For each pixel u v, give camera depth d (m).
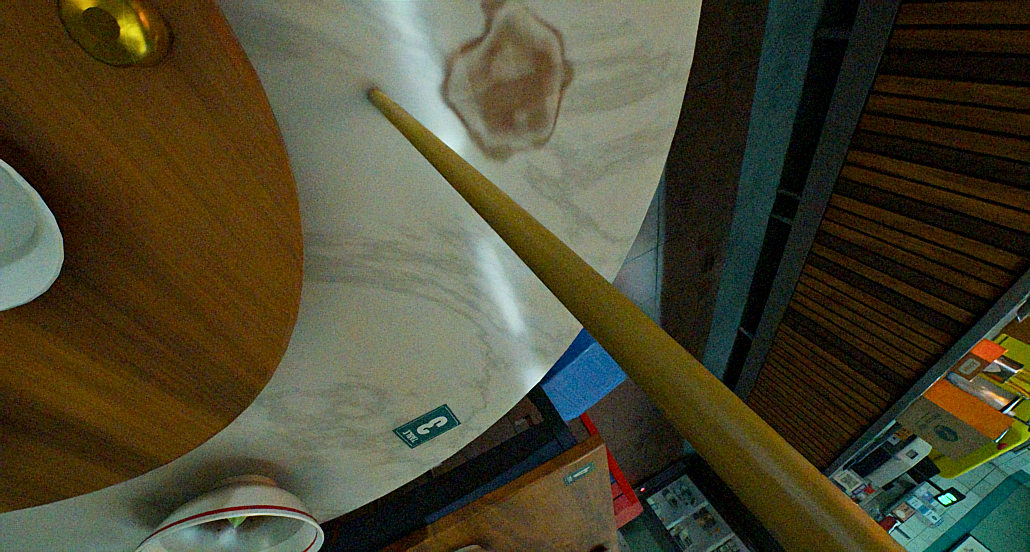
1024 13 0.722
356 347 0.272
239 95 0.126
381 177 0.208
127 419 0.180
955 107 0.900
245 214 0.150
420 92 0.190
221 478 0.294
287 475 0.324
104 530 0.275
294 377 0.265
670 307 1.801
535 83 0.211
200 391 0.189
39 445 0.168
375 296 0.253
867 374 1.513
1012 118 0.813
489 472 0.631
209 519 0.234
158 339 0.164
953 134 0.929
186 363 0.177
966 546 2.795
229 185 0.141
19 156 0.110
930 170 1.014
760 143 1.377
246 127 0.132
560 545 0.859
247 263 0.162
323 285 0.232
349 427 0.319
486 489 0.610
